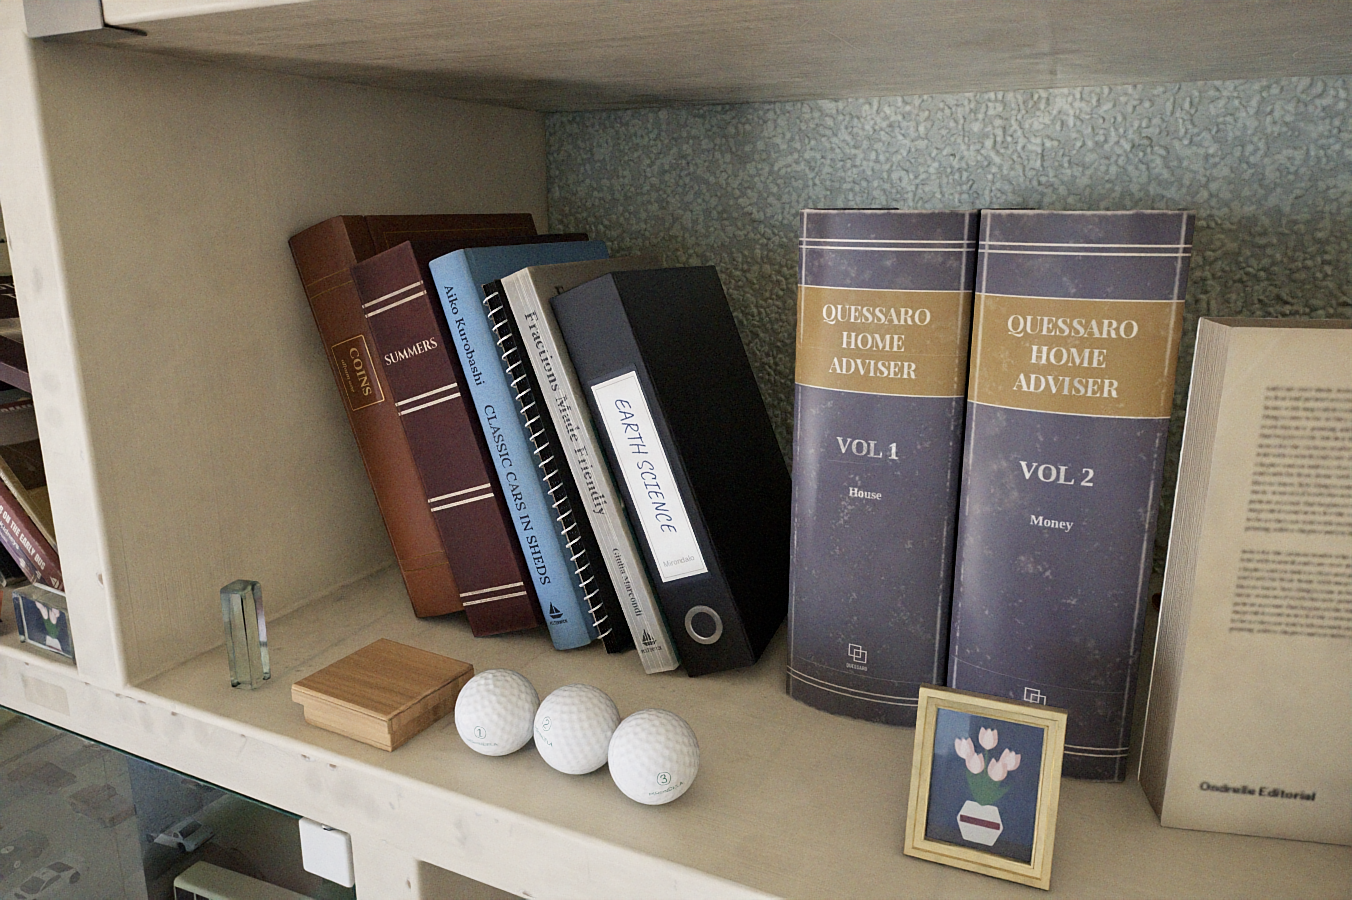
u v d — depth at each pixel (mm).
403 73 602
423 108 722
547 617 591
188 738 534
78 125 493
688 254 835
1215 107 643
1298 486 383
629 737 431
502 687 470
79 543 539
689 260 836
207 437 582
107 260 514
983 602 463
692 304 630
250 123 586
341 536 692
